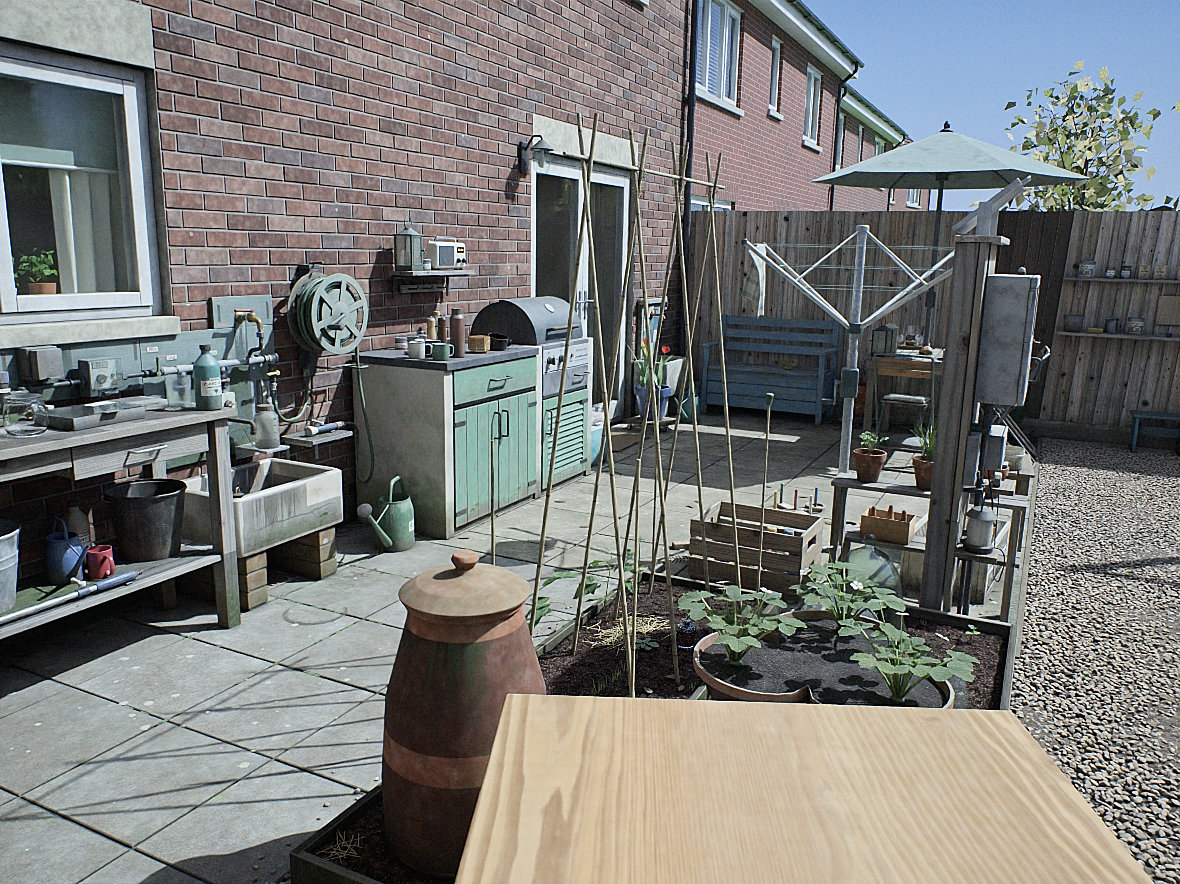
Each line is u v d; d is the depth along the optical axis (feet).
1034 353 24.438
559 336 17.921
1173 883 7.086
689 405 25.545
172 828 7.471
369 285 15.517
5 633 8.854
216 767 8.351
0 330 10.008
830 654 5.792
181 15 11.734
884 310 13.534
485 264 18.587
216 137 12.419
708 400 26.946
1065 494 18.805
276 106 13.271
